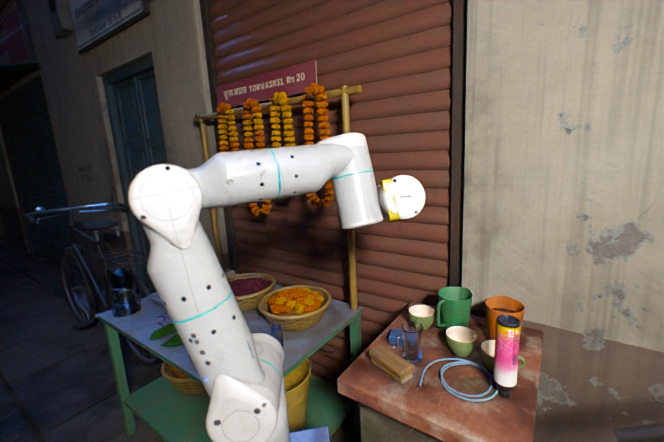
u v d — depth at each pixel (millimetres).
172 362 1126
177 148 2170
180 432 1380
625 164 893
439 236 1297
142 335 1305
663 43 812
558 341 1068
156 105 2394
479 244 1158
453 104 1154
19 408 1851
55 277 4026
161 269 484
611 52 868
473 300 1207
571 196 976
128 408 1597
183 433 1374
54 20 2716
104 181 2971
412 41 1218
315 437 925
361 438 973
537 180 1020
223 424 529
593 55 890
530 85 984
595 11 872
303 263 1764
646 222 891
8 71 3396
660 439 676
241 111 1620
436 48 1187
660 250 885
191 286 496
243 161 589
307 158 645
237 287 1536
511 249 1100
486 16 1017
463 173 1178
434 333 1101
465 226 1174
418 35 1213
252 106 1485
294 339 1228
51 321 2872
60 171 3789
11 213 5403
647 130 856
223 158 580
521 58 985
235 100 1665
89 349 2401
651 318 922
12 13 3369
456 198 1209
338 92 1278
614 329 976
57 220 4261
